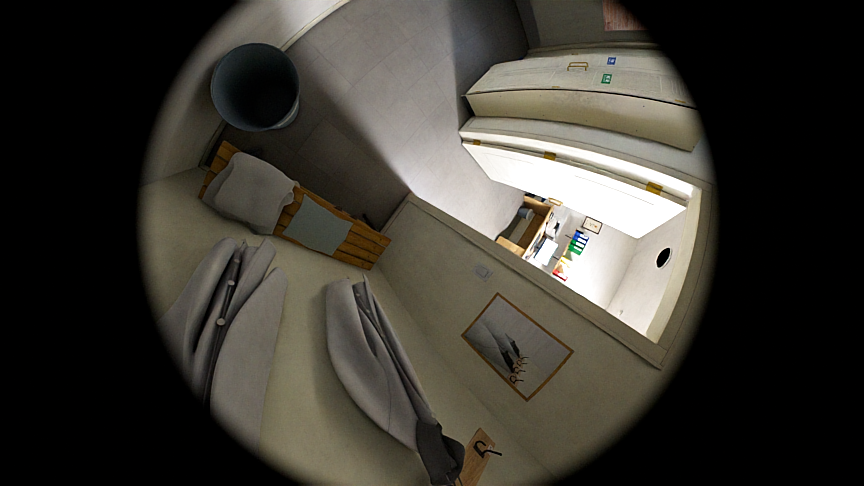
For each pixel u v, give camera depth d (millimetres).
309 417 242
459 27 1163
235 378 136
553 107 1005
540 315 697
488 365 711
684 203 452
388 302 1092
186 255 287
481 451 334
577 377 463
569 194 1399
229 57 299
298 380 313
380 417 301
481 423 488
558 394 468
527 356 631
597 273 2540
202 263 255
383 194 1583
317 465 150
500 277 907
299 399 268
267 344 270
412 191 1768
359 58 926
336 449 204
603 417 306
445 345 888
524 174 1669
